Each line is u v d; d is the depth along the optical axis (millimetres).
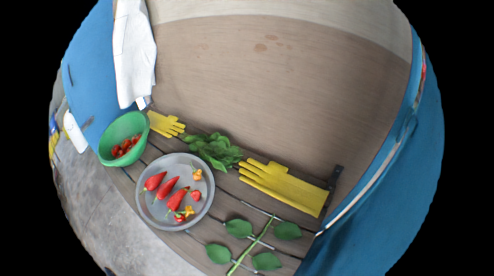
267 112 541
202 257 406
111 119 842
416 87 213
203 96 657
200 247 429
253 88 508
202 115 745
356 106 363
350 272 227
